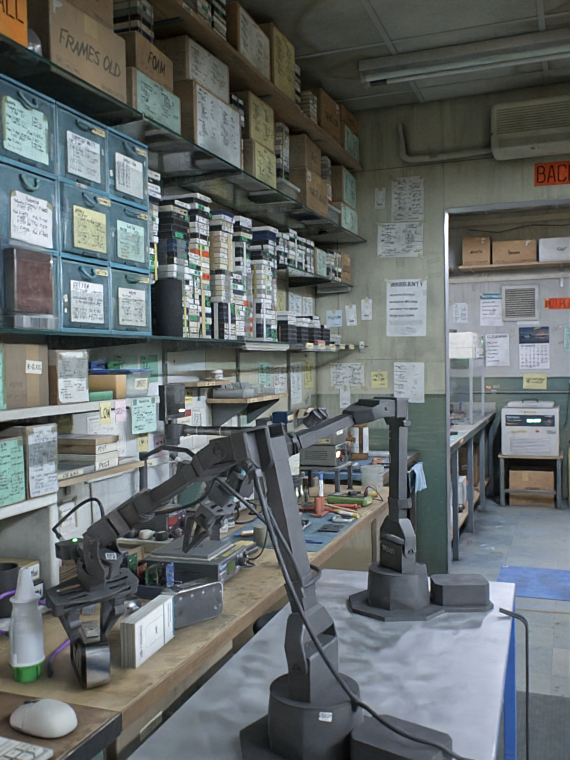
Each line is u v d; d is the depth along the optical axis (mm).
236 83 2722
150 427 1980
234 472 1491
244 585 1780
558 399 6817
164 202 2186
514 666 1757
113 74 1815
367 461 3596
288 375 3719
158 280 2100
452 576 1652
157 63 2057
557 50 3064
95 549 1194
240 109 2594
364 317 4042
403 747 930
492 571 4546
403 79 3356
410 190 3934
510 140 3567
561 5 2846
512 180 3755
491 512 6268
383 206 3986
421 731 969
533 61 3166
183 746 1048
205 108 2274
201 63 2287
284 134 2996
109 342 1945
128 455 2379
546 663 3174
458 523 4807
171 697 1320
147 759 1015
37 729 1066
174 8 2136
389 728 945
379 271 4007
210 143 2304
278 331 3098
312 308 4095
